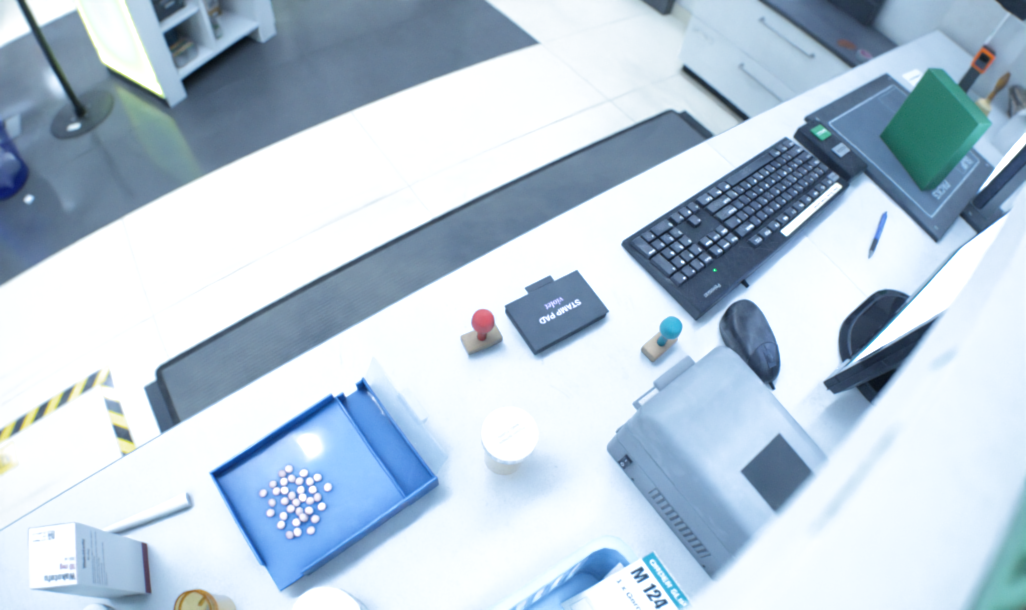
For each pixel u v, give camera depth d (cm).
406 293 174.6
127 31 178.7
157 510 50.7
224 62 228.0
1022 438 14.3
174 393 147.6
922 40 132.7
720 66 230.3
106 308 158.8
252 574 50.2
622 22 274.7
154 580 47.9
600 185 208.0
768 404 50.5
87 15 187.5
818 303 76.4
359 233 185.4
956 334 18.0
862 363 56.1
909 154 93.0
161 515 50.9
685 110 240.2
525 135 218.8
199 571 49.4
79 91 211.9
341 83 225.5
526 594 44.6
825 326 74.4
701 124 236.4
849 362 61.8
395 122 215.4
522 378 65.5
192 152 197.4
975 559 12.1
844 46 183.1
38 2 253.8
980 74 110.8
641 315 71.9
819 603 11.4
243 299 167.3
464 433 61.3
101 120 202.3
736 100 232.9
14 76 215.8
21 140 193.2
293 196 190.7
